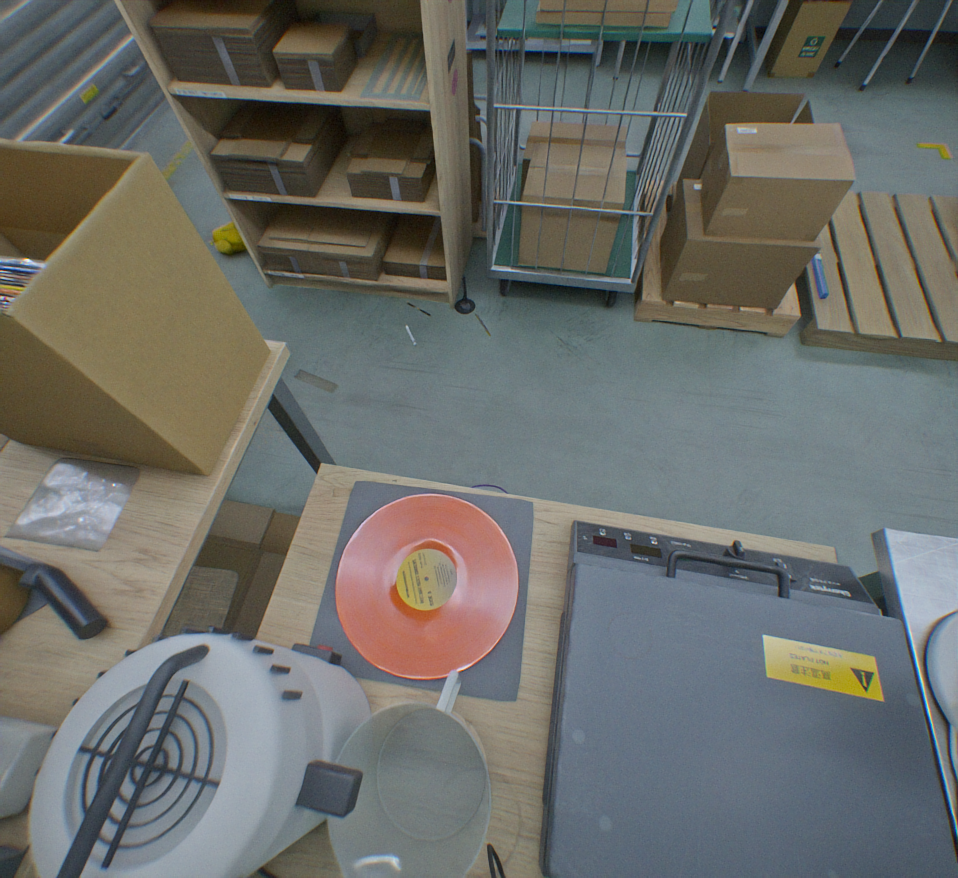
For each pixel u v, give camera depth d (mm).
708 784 534
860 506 1567
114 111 2616
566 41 2949
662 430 1737
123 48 2686
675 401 1794
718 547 730
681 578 679
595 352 1922
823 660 588
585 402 1810
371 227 1982
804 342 1879
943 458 1636
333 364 1954
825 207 1495
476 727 666
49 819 354
